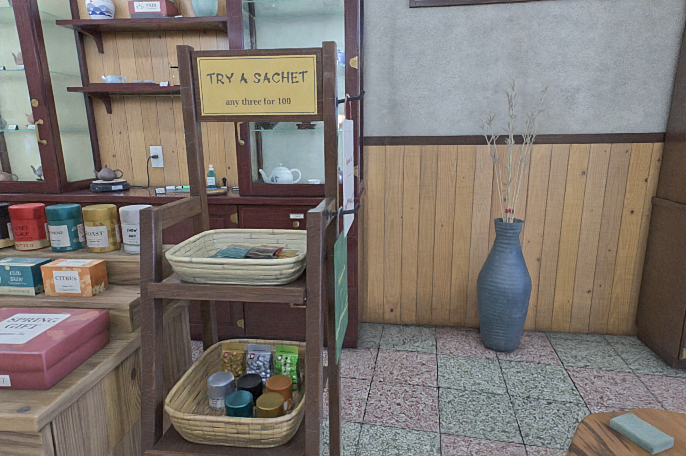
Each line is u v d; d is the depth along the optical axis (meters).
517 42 2.190
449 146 2.328
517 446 1.603
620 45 2.140
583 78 2.190
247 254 0.871
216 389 0.907
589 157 2.257
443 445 1.606
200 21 2.148
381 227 2.471
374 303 2.578
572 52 2.171
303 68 0.920
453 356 2.218
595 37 2.145
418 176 2.382
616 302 2.401
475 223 2.401
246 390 0.899
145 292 0.817
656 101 2.175
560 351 2.266
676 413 1.105
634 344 2.341
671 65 2.134
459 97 2.279
